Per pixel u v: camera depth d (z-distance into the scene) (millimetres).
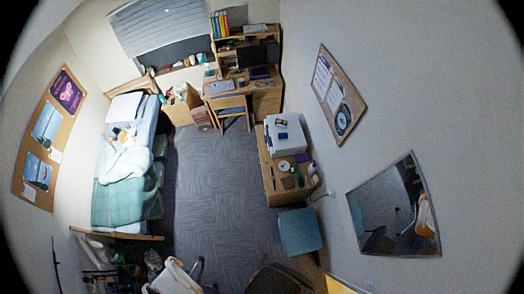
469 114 218
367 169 792
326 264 1535
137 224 1360
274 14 1650
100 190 1462
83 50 1049
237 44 1848
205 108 2339
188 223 2018
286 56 1834
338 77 879
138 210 1423
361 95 733
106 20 944
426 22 249
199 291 1200
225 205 2148
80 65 1164
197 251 1860
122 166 1523
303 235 1470
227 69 2213
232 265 1805
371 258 760
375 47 533
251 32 1654
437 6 173
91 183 1508
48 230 534
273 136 1532
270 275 1386
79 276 726
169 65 2060
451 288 198
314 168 1424
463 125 247
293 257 1861
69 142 1138
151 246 1824
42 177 616
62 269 507
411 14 288
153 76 2010
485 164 177
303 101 1607
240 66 1971
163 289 1224
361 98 728
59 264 498
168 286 1255
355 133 857
